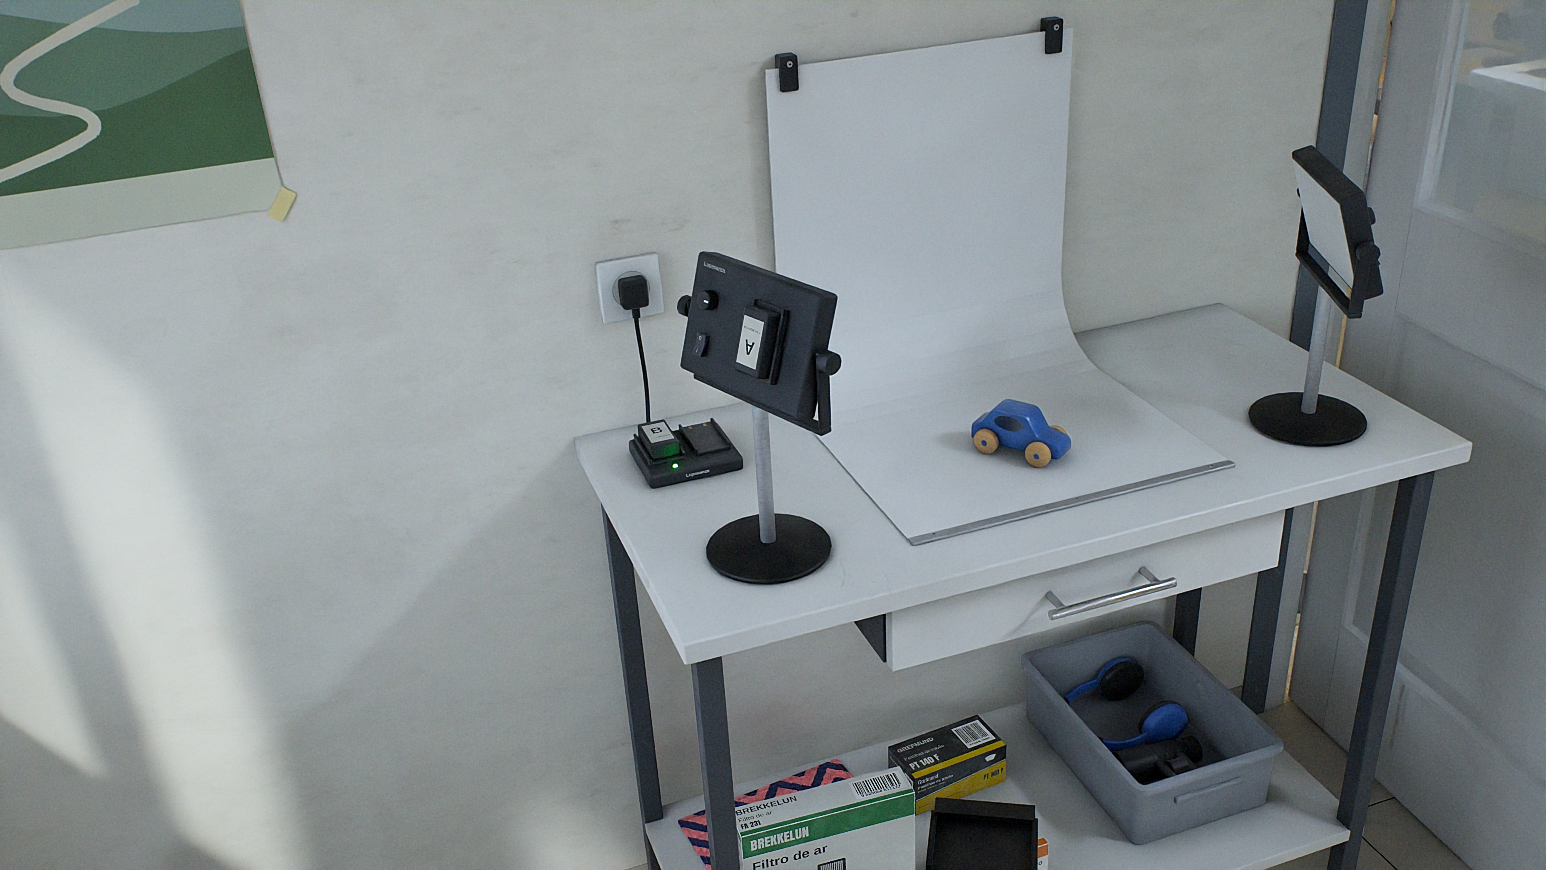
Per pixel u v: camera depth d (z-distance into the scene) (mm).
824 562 1574
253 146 1587
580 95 1693
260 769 1949
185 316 1646
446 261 1725
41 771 1836
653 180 1772
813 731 2276
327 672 1919
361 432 1784
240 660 1865
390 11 1577
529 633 2004
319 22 1557
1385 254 2178
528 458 1882
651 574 1575
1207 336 2064
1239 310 2198
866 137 1826
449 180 1683
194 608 1810
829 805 1890
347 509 1824
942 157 1877
